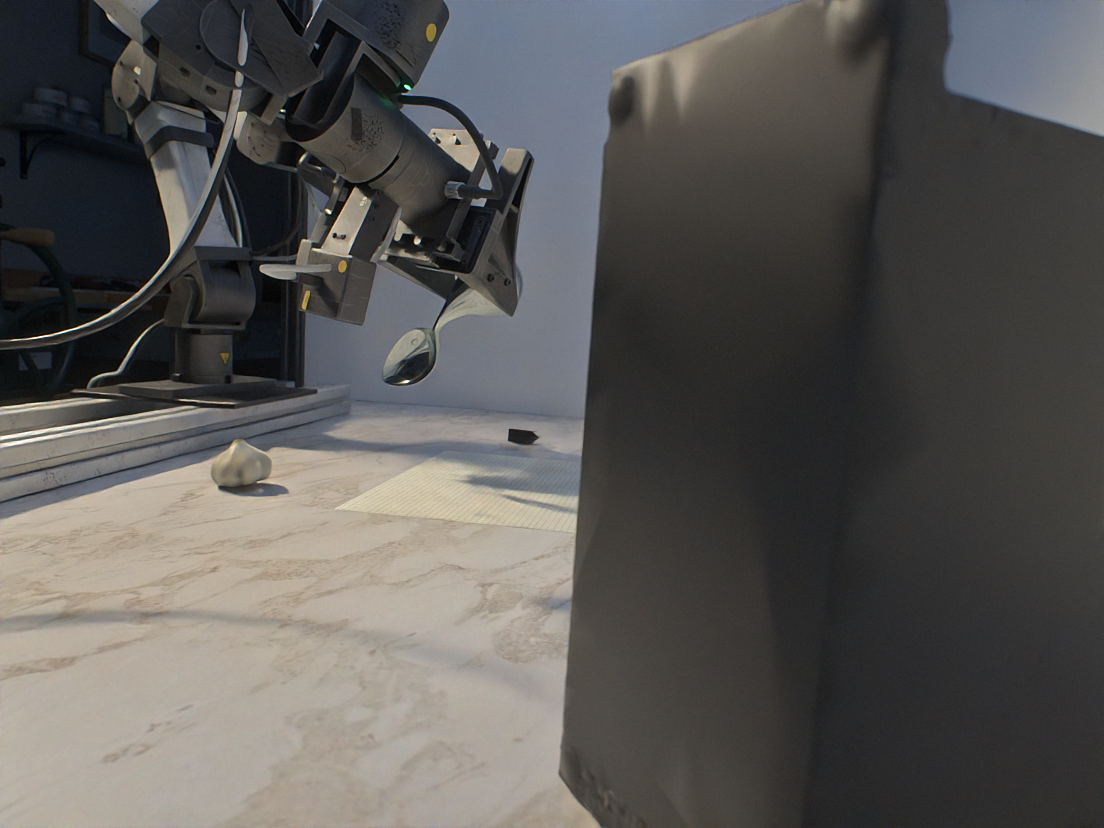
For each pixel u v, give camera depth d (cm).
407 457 86.6
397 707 32.4
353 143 48.9
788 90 18.3
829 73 17.3
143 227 288.8
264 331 261.1
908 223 16.9
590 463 25.8
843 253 17.0
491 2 125.6
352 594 44.7
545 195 127.4
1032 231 19.1
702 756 21.1
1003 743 21.9
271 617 40.8
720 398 20.4
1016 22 85.9
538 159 127.0
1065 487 21.5
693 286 21.3
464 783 27.4
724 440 20.3
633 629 23.8
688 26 121.4
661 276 22.5
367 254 52.9
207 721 30.4
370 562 50.4
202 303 90.7
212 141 97.9
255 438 92.7
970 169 17.6
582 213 126.8
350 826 24.8
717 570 20.6
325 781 27.1
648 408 23.1
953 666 20.1
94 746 28.3
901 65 16.1
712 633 20.7
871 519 17.8
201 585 44.7
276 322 267.9
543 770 28.5
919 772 20.1
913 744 19.8
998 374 19.2
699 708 21.2
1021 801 22.8
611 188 24.7
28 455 61.1
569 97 125.2
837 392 17.2
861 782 19.0
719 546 20.5
